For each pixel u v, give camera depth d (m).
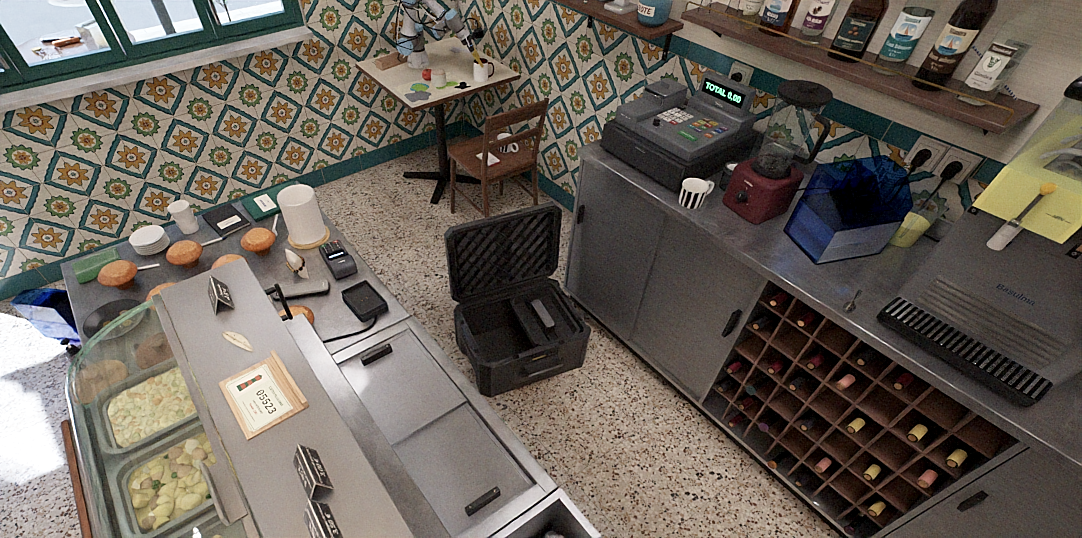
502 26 3.054
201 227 1.860
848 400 1.648
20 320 2.758
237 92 2.885
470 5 3.211
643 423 2.314
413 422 1.311
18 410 2.390
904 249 1.686
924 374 1.381
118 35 2.468
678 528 2.009
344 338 1.513
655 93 2.053
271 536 0.683
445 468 1.244
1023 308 1.269
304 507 0.708
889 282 1.587
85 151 2.649
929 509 1.573
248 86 2.898
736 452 2.216
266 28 2.807
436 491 1.207
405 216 3.309
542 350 2.299
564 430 2.296
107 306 1.586
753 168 1.719
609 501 2.083
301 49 2.938
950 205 1.664
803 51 1.661
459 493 1.203
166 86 2.676
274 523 0.694
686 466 2.177
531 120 3.231
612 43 2.463
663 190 1.911
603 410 2.360
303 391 0.832
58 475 2.178
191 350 0.890
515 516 1.148
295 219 1.694
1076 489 1.246
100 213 2.865
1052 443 1.229
